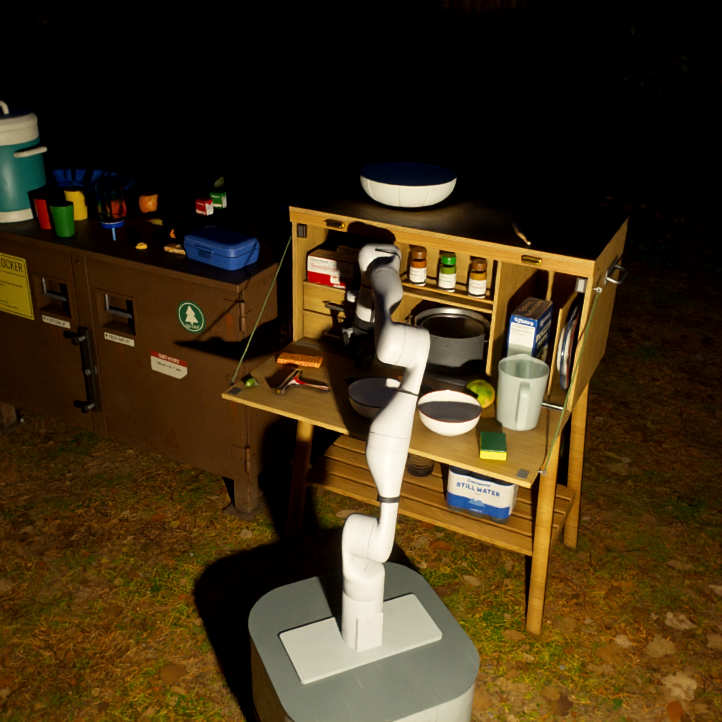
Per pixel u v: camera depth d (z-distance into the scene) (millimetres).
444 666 1878
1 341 2994
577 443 2522
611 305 2312
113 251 2586
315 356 2285
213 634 2347
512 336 2096
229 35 5646
